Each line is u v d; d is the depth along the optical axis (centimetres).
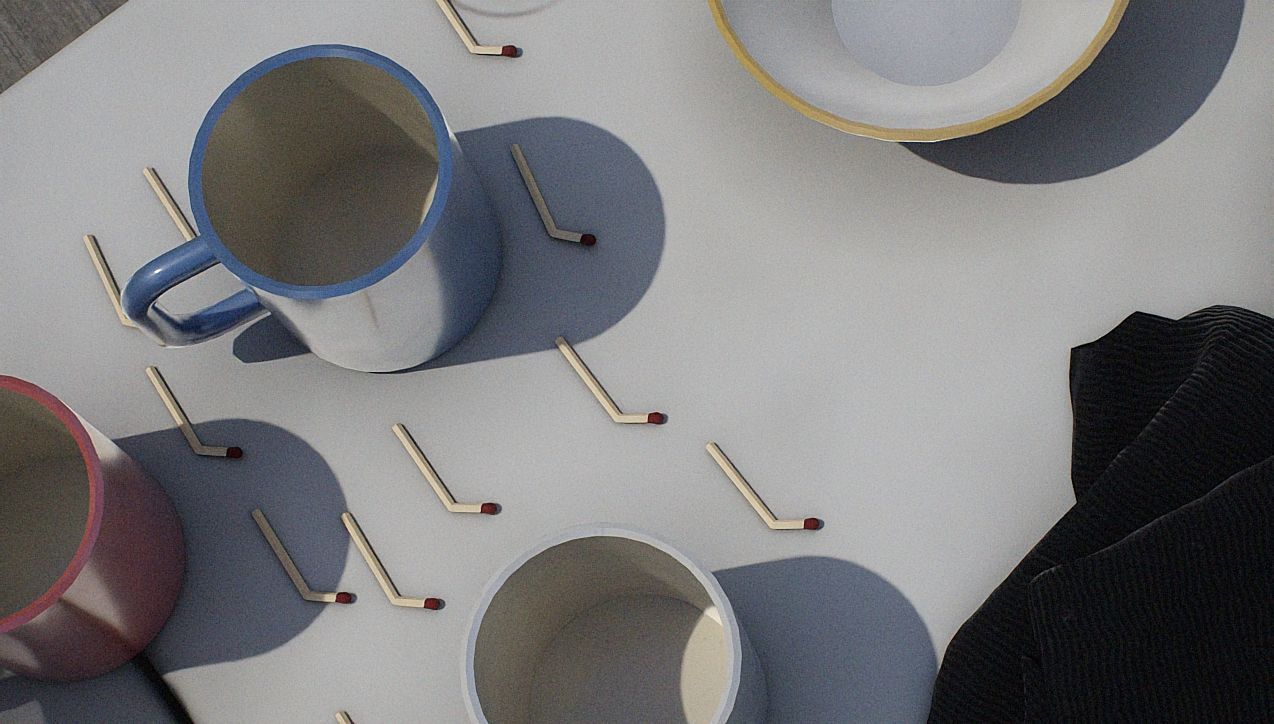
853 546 95.9
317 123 97.0
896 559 95.6
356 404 99.1
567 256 99.4
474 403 98.6
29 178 102.6
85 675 96.9
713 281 98.6
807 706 94.8
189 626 98.0
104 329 100.9
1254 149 97.4
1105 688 91.0
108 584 91.5
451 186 90.7
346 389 99.3
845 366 97.3
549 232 99.5
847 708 94.6
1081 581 91.5
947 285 97.6
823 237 98.5
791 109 99.7
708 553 96.4
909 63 98.9
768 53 94.9
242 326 100.3
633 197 99.7
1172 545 91.2
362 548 97.6
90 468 89.7
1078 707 91.0
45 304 101.4
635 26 101.1
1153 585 91.1
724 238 98.9
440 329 96.6
